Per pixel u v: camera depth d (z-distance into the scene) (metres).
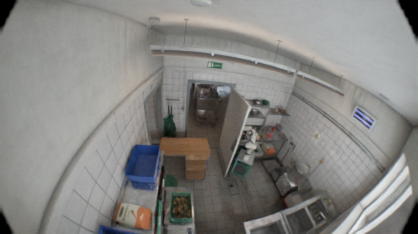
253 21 0.680
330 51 0.606
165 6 0.557
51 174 0.233
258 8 0.440
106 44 0.585
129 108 1.122
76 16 0.258
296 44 0.930
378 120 0.848
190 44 2.352
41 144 0.205
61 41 0.237
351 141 1.422
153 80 1.932
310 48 0.837
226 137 3.170
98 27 0.450
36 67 0.151
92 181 0.517
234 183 3.109
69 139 0.377
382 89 0.433
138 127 1.403
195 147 2.592
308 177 2.400
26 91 0.125
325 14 0.229
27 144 0.135
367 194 0.723
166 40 2.237
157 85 2.219
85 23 0.338
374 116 0.935
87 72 0.475
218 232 1.913
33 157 0.155
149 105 2.965
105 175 0.671
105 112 0.710
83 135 0.486
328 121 2.032
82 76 0.441
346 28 0.216
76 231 0.253
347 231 0.523
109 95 0.744
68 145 0.367
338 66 0.912
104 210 0.561
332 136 1.903
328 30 0.331
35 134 0.178
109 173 0.727
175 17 0.841
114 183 0.776
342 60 0.625
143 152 1.290
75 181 0.376
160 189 1.172
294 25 0.491
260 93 3.154
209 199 2.553
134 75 1.155
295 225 1.501
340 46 0.409
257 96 3.193
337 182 1.567
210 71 2.682
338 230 0.598
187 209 1.490
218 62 2.626
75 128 0.423
